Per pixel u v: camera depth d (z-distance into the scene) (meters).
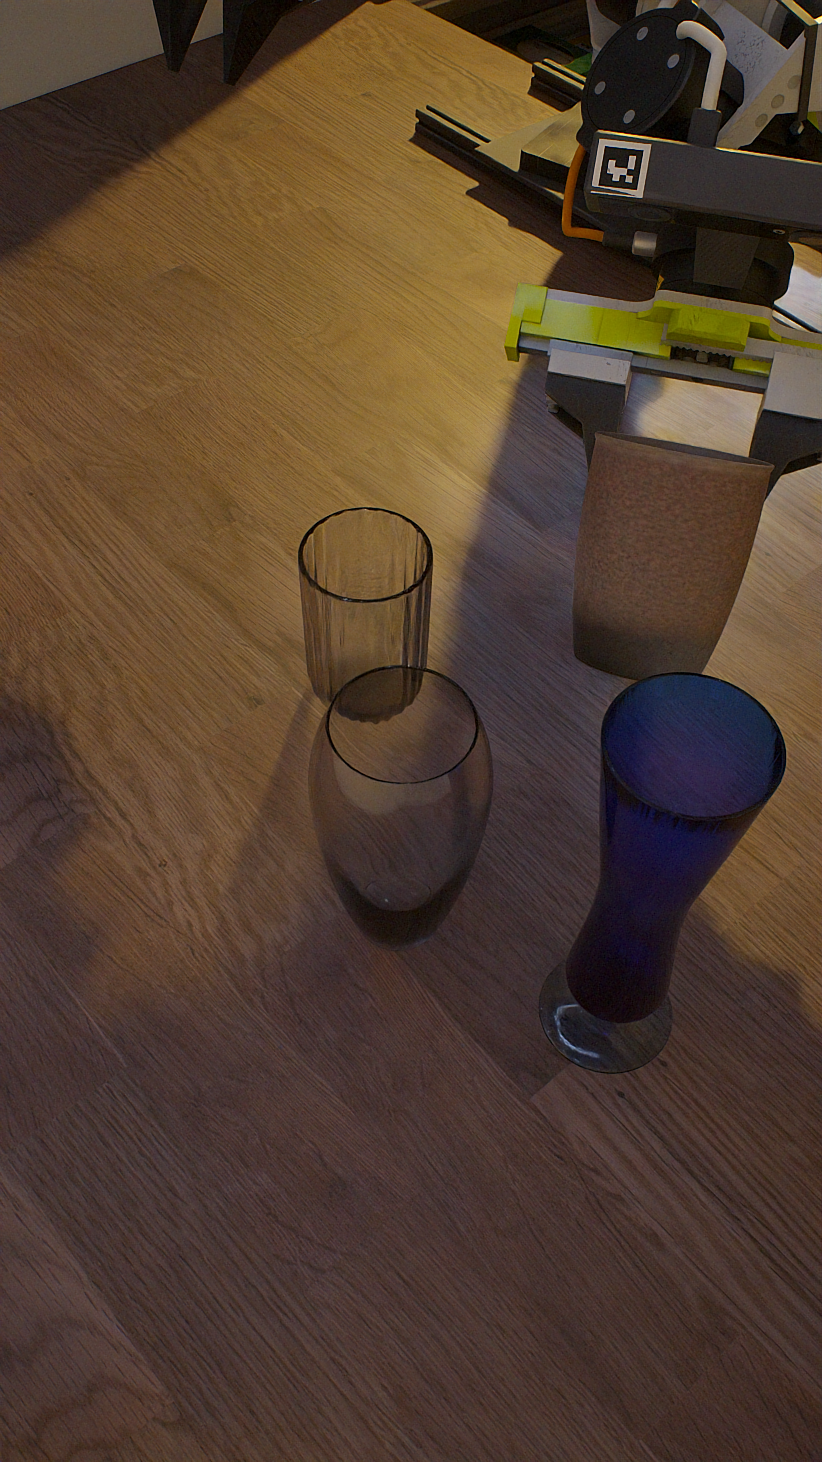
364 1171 0.535
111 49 1.119
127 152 1.043
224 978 0.589
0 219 0.978
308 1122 0.548
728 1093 0.559
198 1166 0.535
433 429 0.830
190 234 0.967
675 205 0.513
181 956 0.595
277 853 0.631
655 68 0.537
